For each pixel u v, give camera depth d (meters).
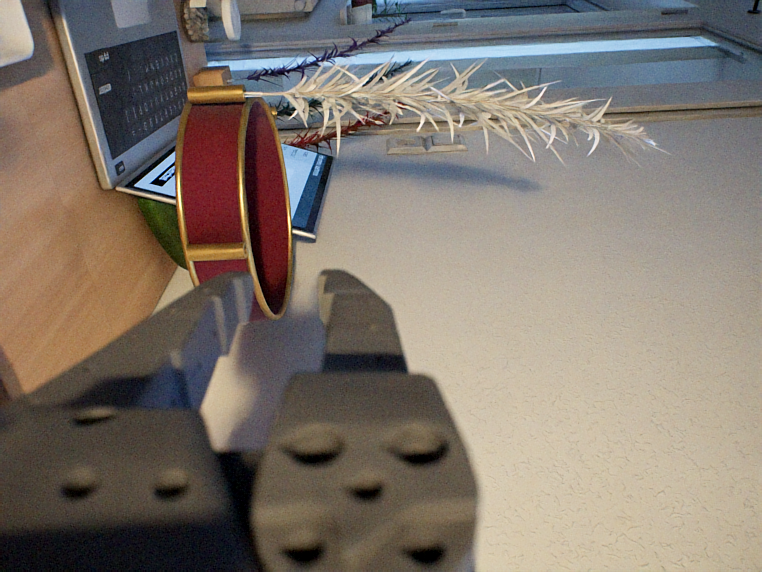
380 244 0.848
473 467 0.052
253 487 0.059
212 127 0.409
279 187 0.569
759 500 0.470
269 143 0.538
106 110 0.590
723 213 0.875
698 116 1.220
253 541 0.055
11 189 0.461
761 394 0.566
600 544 0.446
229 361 0.647
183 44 0.869
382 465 0.053
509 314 0.693
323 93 0.412
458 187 0.999
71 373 0.088
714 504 0.469
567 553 0.441
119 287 0.635
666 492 0.481
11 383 0.451
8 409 0.078
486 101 0.421
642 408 0.559
